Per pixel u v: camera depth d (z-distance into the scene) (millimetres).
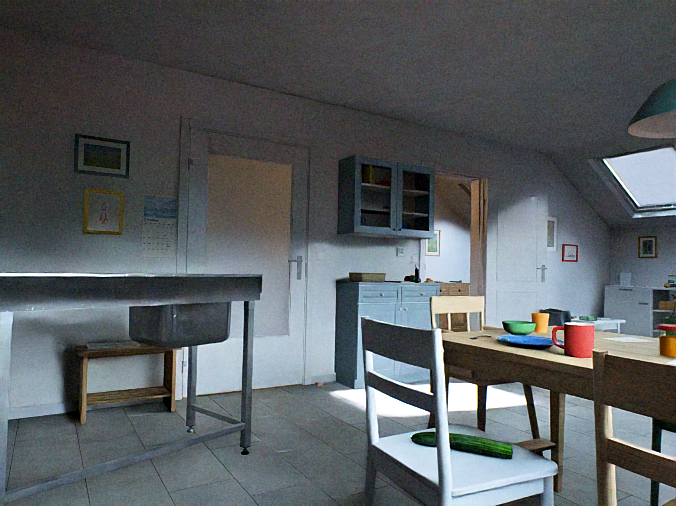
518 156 5546
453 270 8057
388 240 4554
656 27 2814
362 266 4396
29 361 3056
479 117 4515
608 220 6357
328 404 3489
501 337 1680
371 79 3675
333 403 3518
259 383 3862
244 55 3310
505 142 5354
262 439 2746
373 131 4478
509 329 1871
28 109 3068
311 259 4105
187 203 3581
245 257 3831
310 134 4130
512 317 5263
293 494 2085
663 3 2566
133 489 2097
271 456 2501
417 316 4261
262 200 3912
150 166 3449
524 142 5336
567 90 3805
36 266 3081
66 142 3177
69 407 3160
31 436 2710
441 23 2825
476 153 5186
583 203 6200
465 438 1411
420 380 4307
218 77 3704
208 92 3674
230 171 3775
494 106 4208
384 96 4027
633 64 3312
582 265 6174
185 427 2921
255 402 3498
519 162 5554
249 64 3455
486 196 5200
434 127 4859
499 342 1682
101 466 1939
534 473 1285
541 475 1293
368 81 3716
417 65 3407
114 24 2924
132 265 3379
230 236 3769
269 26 2905
